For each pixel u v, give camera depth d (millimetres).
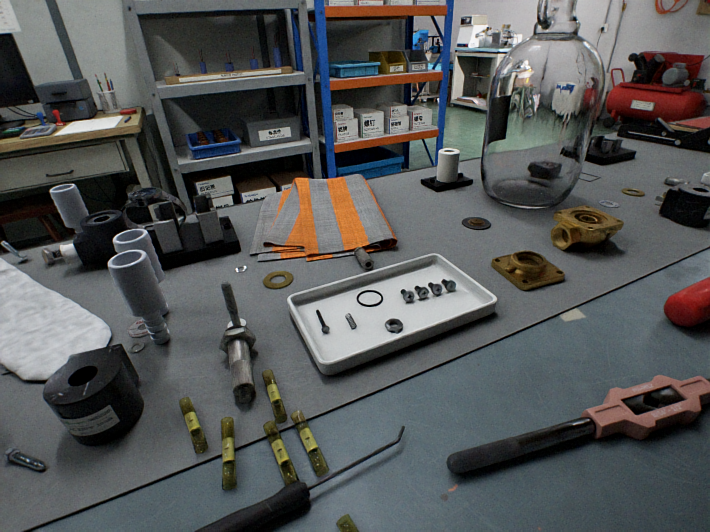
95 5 1654
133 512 191
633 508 183
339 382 259
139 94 1896
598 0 4369
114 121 1520
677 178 575
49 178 1414
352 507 191
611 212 475
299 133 2026
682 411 213
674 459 203
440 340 290
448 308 317
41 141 1328
